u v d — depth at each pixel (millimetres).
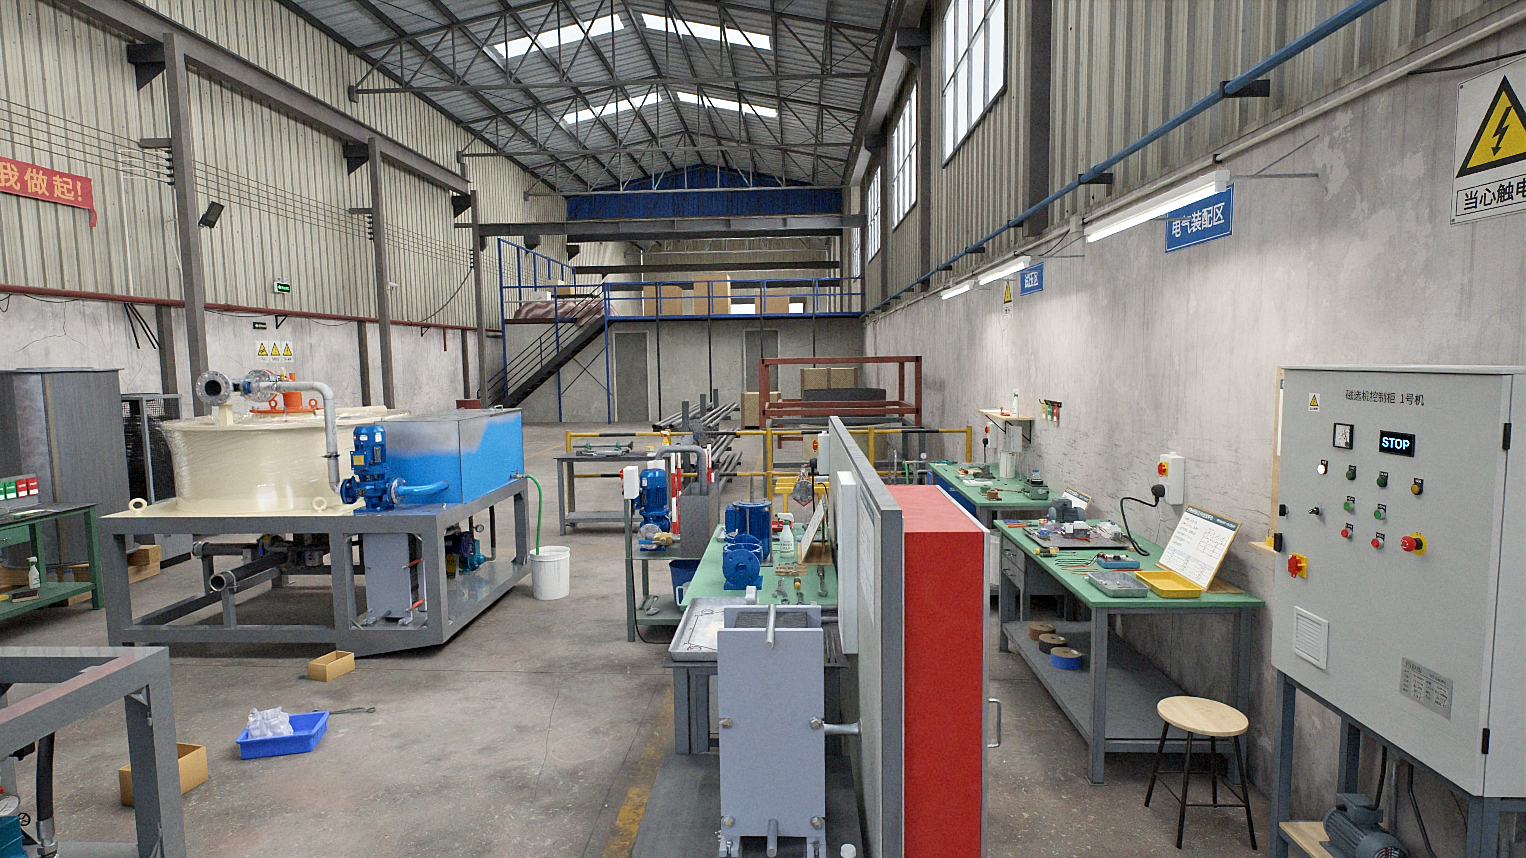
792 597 3372
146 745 2550
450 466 5101
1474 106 2168
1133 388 4394
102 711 4143
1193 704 3019
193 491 4910
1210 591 3273
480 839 2980
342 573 4761
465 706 4133
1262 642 3197
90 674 2384
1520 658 1817
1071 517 4488
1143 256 4248
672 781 2440
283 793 3322
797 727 2072
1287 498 2545
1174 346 3911
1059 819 3048
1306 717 2925
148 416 6886
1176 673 3931
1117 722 3456
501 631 5272
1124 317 4503
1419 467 2003
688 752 2649
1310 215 2868
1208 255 3579
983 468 6373
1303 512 2465
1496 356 2113
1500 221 2096
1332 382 2324
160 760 2572
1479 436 1826
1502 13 2083
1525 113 2017
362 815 3151
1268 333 3131
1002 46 7240
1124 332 4505
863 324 21465
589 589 6204
